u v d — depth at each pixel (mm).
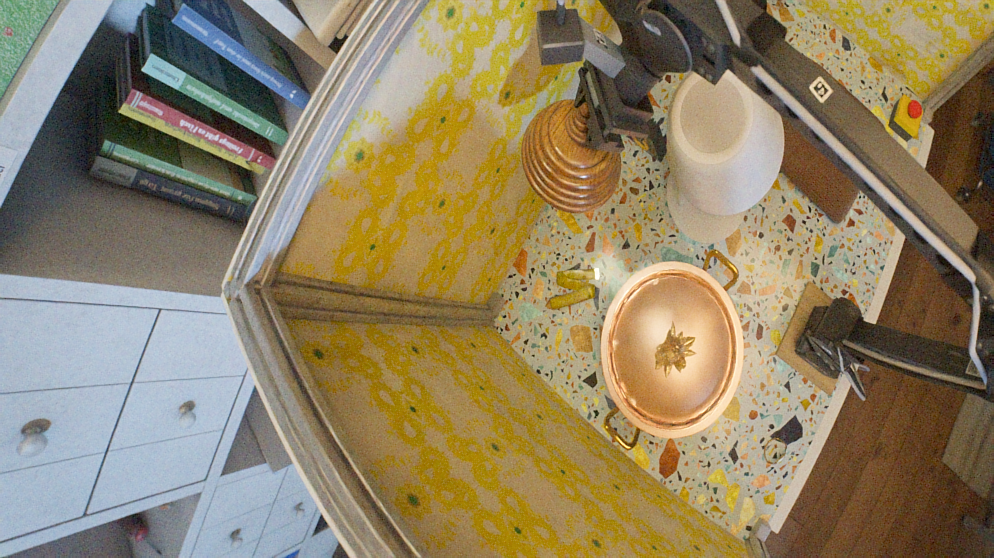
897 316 1455
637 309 679
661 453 695
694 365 645
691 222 791
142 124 258
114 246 189
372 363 335
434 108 398
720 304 685
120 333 184
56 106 175
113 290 172
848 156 224
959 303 1456
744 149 460
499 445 418
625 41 338
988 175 1381
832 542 1234
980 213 1557
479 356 586
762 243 795
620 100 383
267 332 200
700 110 483
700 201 548
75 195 167
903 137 843
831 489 1292
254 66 357
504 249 723
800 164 787
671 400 636
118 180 218
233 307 199
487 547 262
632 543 428
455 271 585
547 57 315
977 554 1155
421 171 420
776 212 811
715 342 661
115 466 185
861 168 222
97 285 158
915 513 1238
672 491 675
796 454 688
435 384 413
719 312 682
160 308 225
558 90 651
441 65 379
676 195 805
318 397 207
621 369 657
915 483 1272
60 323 130
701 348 653
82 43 115
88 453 157
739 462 688
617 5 341
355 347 328
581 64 681
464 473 324
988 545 1160
